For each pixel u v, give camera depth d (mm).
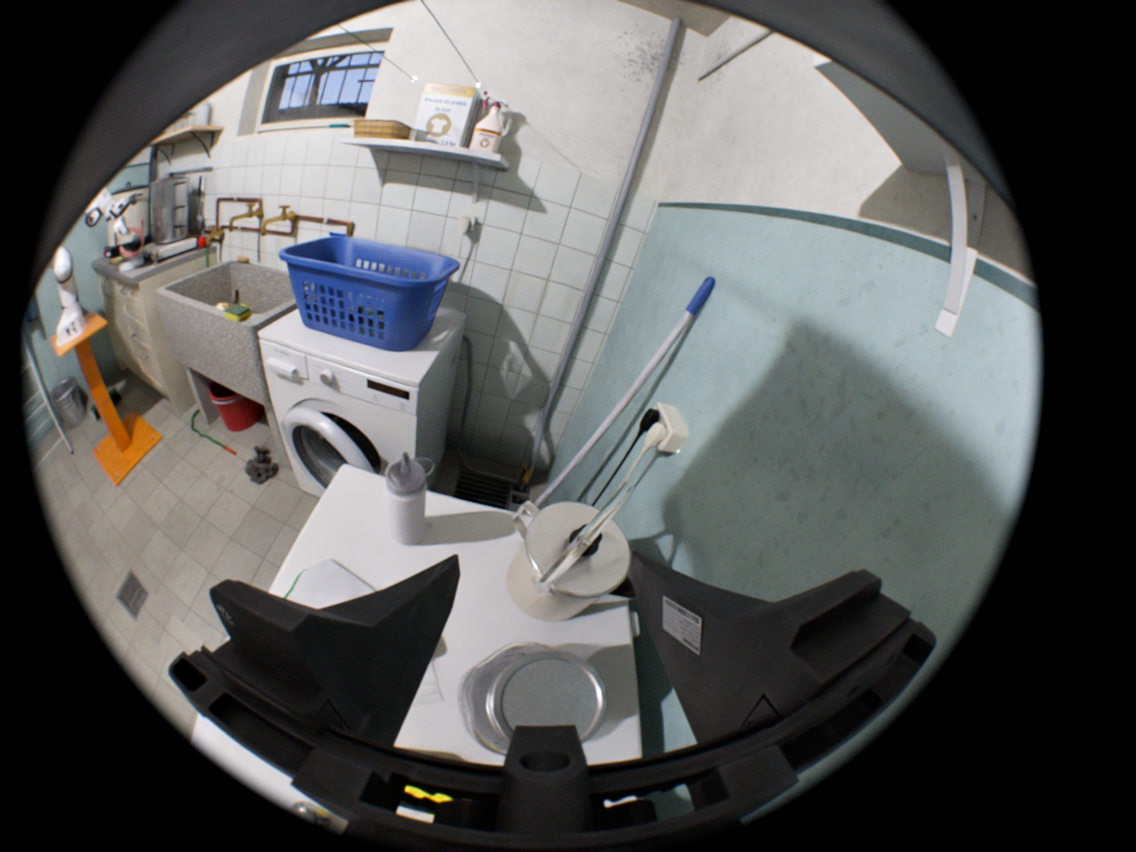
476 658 290
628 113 883
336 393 832
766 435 377
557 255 1171
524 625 351
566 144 964
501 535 483
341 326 908
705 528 438
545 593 308
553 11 673
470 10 671
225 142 849
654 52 734
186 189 797
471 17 690
